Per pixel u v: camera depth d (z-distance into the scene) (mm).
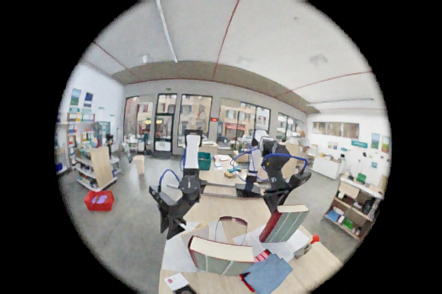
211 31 1301
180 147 4704
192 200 292
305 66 1739
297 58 1584
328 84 1841
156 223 953
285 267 115
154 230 820
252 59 2361
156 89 3754
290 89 3666
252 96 4907
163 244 665
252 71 3119
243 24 995
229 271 115
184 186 258
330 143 4078
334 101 2464
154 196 204
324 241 447
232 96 4690
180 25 942
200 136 462
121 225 588
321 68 1375
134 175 2027
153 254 466
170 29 988
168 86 3884
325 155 4301
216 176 947
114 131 3141
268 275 101
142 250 441
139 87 3440
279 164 253
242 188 694
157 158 3840
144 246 510
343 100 1896
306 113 5918
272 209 266
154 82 3629
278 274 94
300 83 2829
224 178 921
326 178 2734
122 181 1557
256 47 1753
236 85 4468
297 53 1386
